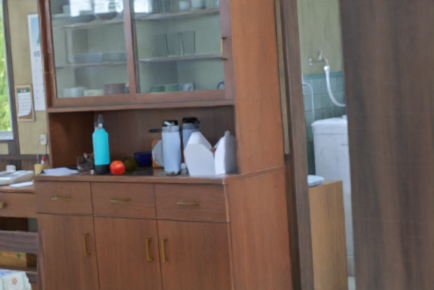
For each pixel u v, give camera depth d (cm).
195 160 486.0
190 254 488.8
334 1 722.9
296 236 509.3
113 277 522.3
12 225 617.8
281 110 503.9
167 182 489.7
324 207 539.7
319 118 710.7
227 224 472.9
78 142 571.3
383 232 92.3
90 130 578.3
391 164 90.8
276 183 501.7
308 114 700.0
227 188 472.2
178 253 493.3
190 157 486.9
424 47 87.2
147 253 501.5
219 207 474.1
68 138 565.4
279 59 500.8
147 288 509.0
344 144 666.5
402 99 89.2
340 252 553.2
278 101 501.4
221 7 473.2
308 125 700.3
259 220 491.7
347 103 92.7
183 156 530.8
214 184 474.0
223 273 478.2
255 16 485.3
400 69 88.9
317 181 537.0
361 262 94.2
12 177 588.9
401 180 90.5
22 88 614.7
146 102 509.4
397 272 92.0
